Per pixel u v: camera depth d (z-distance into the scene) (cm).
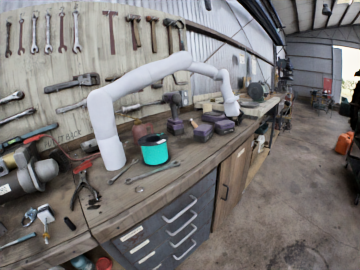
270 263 68.1
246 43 237.7
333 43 461.8
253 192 145.3
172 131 85.2
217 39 170.9
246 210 124.2
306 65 691.6
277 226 97.1
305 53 660.9
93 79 75.5
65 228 27.5
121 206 37.0
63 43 55.6
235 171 89.6
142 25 85.3
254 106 104.4
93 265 45.2
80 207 35.6
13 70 39.8
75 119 73.9
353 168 98.2
